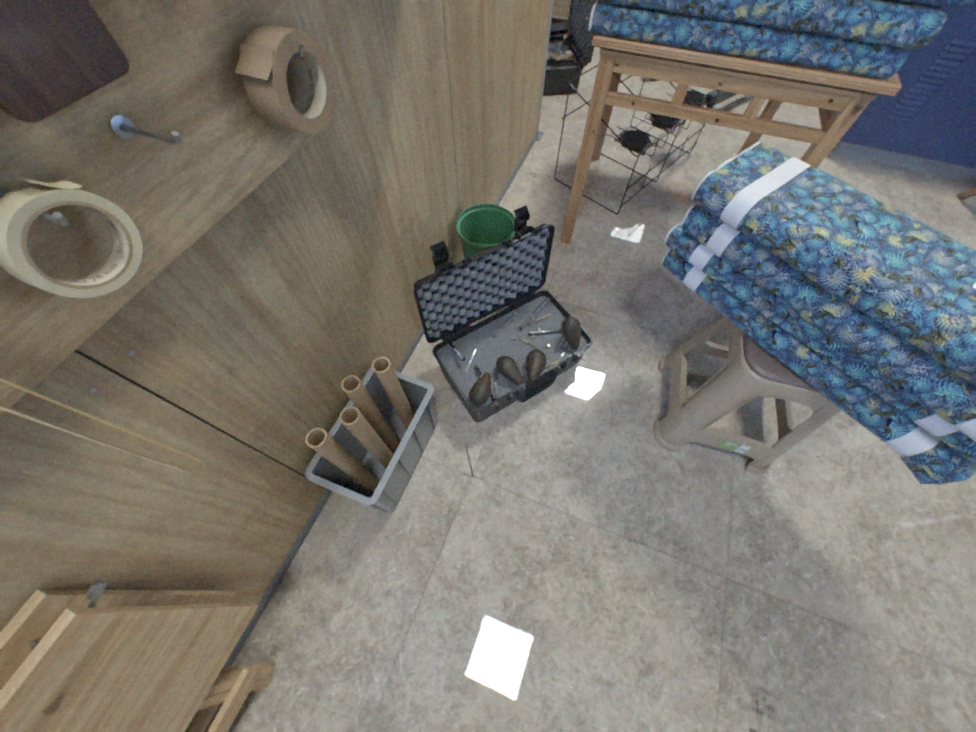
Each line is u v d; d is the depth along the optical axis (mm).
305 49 496
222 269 596
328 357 939
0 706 432
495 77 1351
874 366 729
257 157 552
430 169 1120
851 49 939
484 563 1099
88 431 491
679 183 1997
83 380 468
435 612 1038
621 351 1469
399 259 1118
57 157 360
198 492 692
